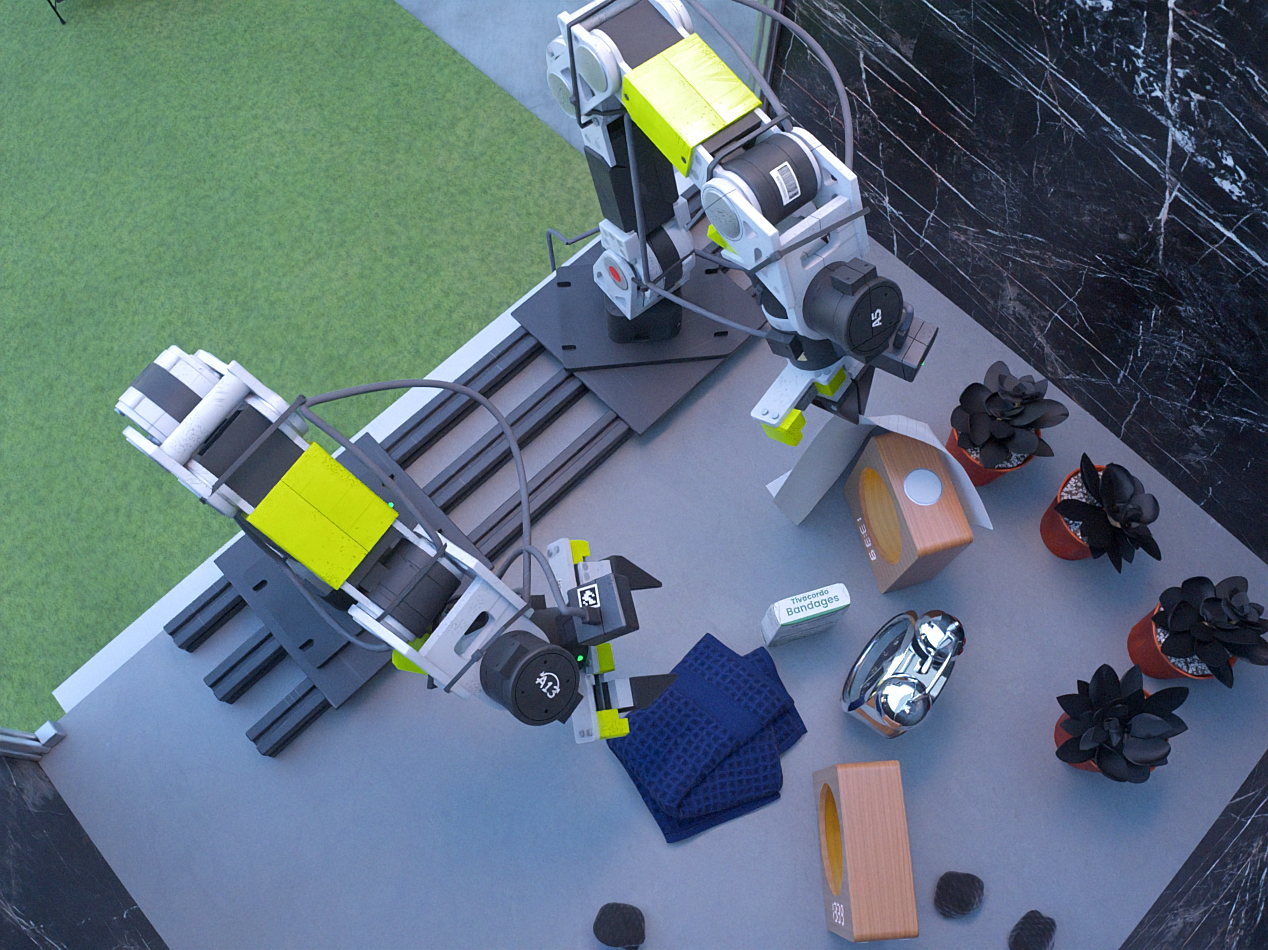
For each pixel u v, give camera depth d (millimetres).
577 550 787
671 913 858
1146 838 872
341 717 925
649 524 993
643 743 873
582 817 889
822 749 909
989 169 899
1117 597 958
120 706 930
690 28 684
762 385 1049
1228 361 830
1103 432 1024
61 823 856
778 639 909
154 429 606
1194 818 877
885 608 958
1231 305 786
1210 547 975
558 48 734
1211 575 964
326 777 904
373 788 901
